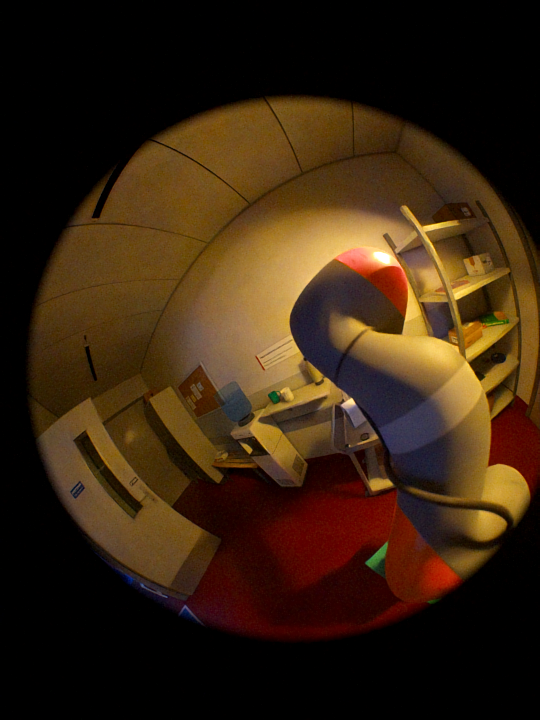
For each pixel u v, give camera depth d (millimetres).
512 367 330
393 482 102
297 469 1468
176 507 1582
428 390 92
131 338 1290
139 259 572
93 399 1087
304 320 207
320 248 883
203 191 432
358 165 423
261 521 1120
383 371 126
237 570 511
